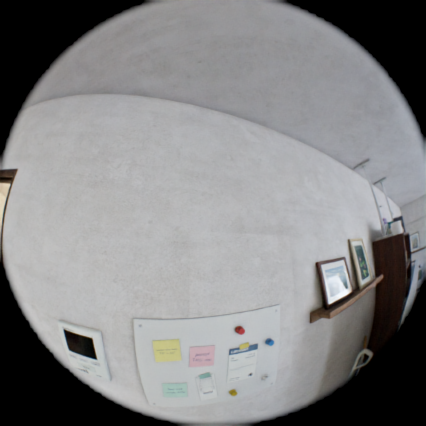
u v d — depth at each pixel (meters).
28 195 0.303
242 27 0.322
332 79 0.461
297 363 0.409
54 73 0.277
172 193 0.494
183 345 0.337
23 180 0.300
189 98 0.646
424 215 1.363
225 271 0.465
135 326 0.318
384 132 0.640
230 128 0.703
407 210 1.923
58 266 0.298
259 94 0.620
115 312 0.322
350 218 0.841
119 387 0.208
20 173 0.295
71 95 0.470
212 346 0.356
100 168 0.436
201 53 0.437
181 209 0.486
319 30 0.241
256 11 0.239
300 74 0.487
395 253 0.653
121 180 0.450
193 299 0.405
